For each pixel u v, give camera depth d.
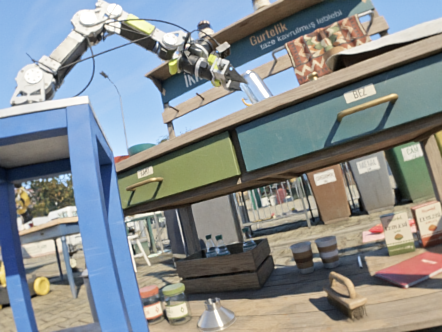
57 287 2.688
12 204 0.562
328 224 3.010
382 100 0.403
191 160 0.624
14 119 0.353
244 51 1.253
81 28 0.576
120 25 0.651
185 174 0.630
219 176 0.586
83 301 1.874
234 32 1.218
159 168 0.670
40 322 1.427
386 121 0.432
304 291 0.741
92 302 1.072
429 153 0.812
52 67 0.514
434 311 0.402
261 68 1.198
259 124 0.548
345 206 2.946
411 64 0.411
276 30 1.179
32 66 0.499
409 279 0.559
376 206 2.809
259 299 0.779
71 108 0.384
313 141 0.494
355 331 0.448
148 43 0.684
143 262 3.597
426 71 0.399
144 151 0.678
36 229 2.288
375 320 0.458
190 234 1.265
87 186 0.365
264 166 0.538
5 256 0.513
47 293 2.391
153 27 0.669
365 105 0.416
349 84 0.475
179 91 1.429
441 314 0.383
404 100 0.417
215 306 0.665
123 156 0.801
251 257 0.891
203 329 0.632
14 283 0.505
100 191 0.380
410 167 2.610
